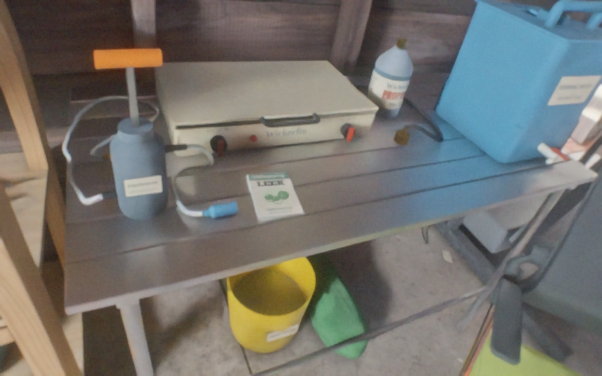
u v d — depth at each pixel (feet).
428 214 2.429
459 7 4.601
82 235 1.847
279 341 3.905
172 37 3.430
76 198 2.028
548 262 2.347
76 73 3.278
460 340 4.530
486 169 2.986
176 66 2.904
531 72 2.719
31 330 2.156
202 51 3.625
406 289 5.009
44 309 2.255
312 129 2.780
